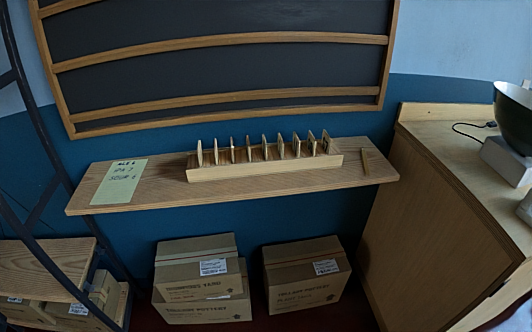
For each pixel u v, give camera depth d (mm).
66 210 604
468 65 759
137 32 570
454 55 731
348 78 736
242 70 681
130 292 1131
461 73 777
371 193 1079
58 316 844
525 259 381
